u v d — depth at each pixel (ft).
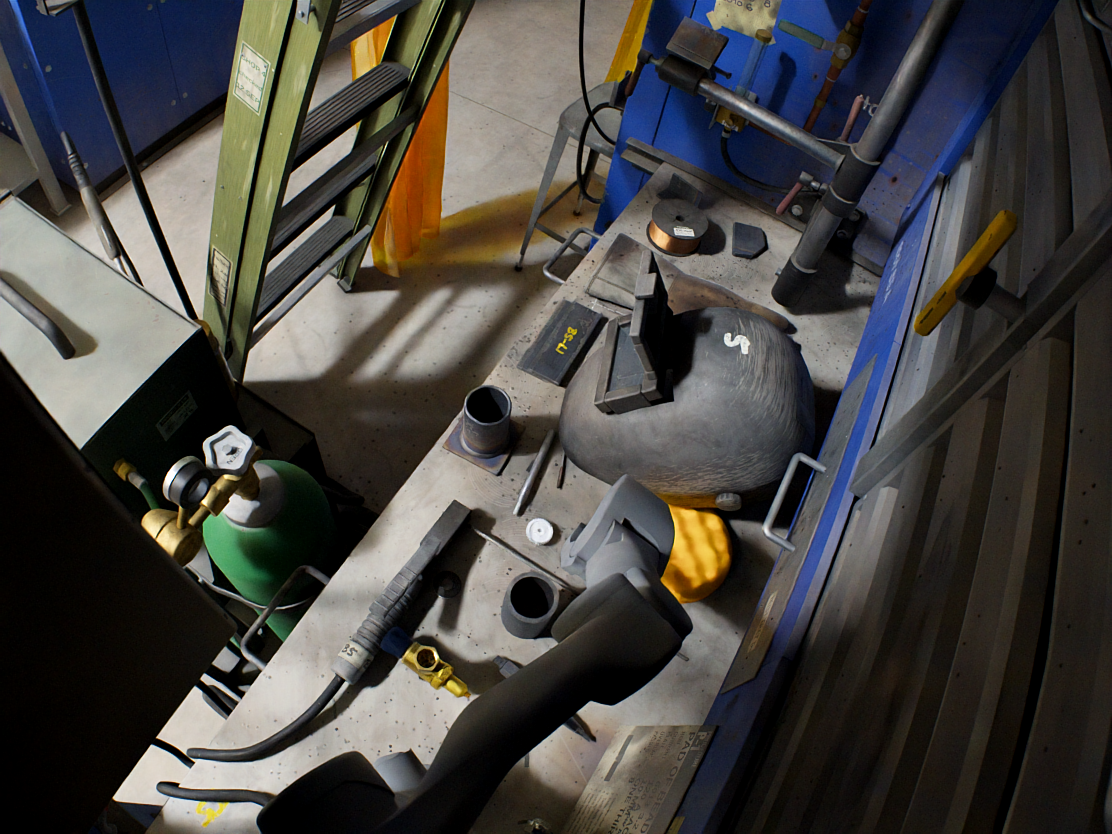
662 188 4.216
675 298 3.612
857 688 1.395
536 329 3.503
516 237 7.931
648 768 2.158
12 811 0.686
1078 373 1.119
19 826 0.710
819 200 3.986
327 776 0.994
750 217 4.207
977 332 1.788
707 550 2.942
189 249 7.201
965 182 2.872
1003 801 0.855
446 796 0.995
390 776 1.978
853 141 3.643
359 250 6.541
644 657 1.420
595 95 6.308
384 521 2.877
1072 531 0.920
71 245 3.066
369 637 2.513
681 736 2.128
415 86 4.538
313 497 2.941
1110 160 1.356
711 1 3.457
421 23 4.103
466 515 2.831
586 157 8.873
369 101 4.214
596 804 2.274
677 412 2.627
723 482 2.743
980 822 0.797
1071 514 0.943
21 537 0.560
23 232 3.068
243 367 5.533
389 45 4.319
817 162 3.863
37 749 0.701
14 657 0.608
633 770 2.233
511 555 2.886
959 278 1.466
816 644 1.783
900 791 1.039
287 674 2.493
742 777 1.654
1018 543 1.070
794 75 3.541
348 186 5.156
